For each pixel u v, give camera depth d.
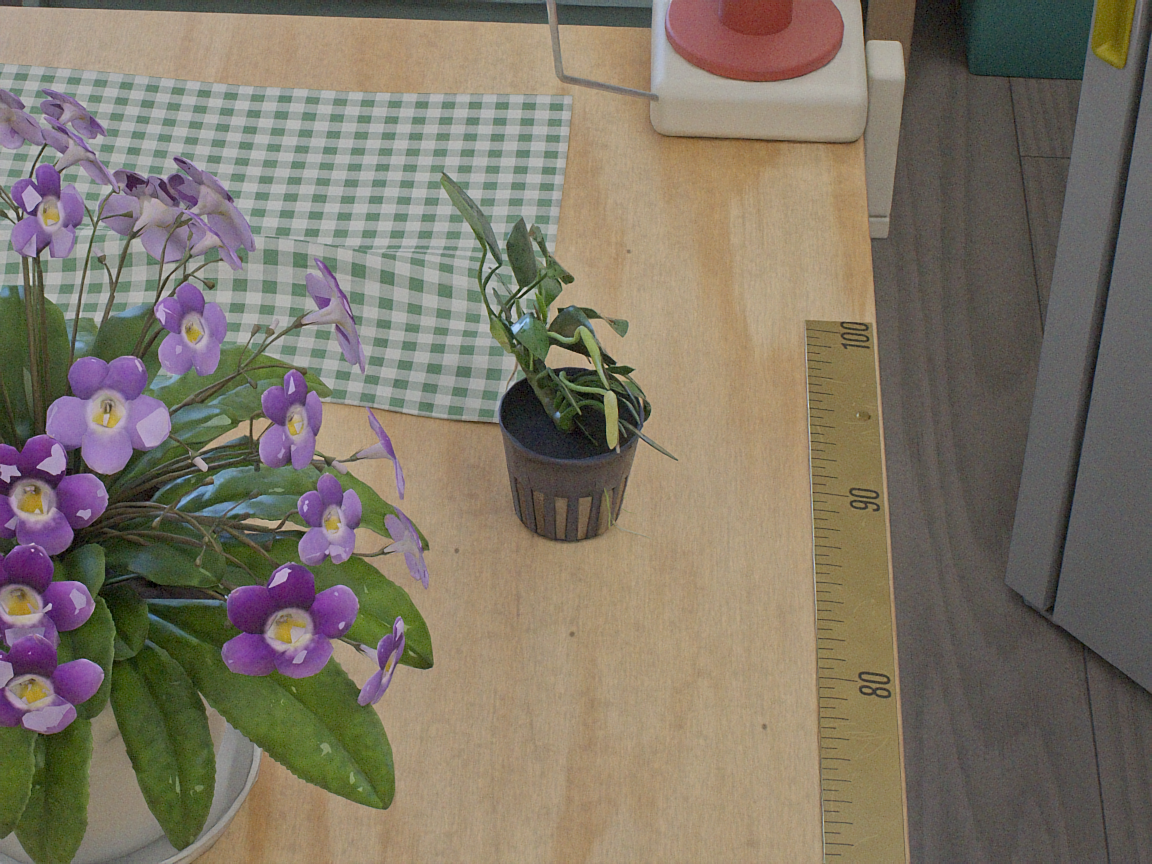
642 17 3.070
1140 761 2.337
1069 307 2.272
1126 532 2.319
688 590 1.202
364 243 1.370
